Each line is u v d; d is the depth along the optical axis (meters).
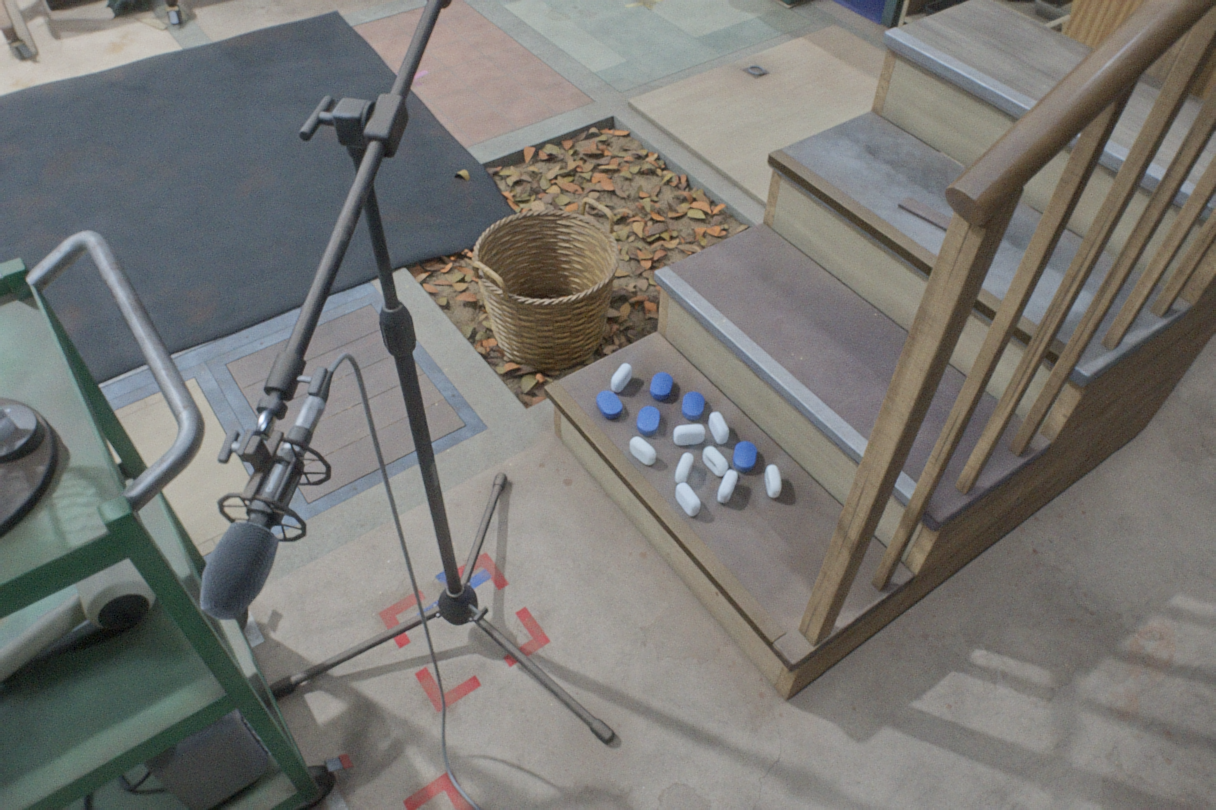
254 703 1.133
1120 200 1.048
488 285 2.014
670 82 3.062
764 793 1.514
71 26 3.250
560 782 1.520
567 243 2.249
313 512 1.873
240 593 0.692
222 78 3.015
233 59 3.101
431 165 2.701
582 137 2.869
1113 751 1.571
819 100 2.967
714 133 2.824
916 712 1.611
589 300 2.030
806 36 3.261
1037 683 1.652
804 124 2.868
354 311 2.280
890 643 1.699
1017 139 0.811
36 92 2.935
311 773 1.430
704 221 2.620
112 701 1.104
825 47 3.209
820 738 1.577
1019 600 1.765
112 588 1.120
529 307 1.997
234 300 2.290
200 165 2.680
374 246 1.008
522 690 1.626
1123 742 1.582
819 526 1.657
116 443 1.266
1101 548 1.849
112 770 1.048
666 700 1.618
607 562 1.806
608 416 1.807
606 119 2.913
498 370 2.186
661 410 1.839
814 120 2.885
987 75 1.694
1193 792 1.527
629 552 1.822
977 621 1.733
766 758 1.552
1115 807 1.509
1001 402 1.334
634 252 2.508
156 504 1.298
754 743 1.569
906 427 1.067
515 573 1.786
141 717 1.092
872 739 1.578
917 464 1.530
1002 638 1.711
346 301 2.305
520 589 1.762
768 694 1.629
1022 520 1.864
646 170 2.763
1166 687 1.651
